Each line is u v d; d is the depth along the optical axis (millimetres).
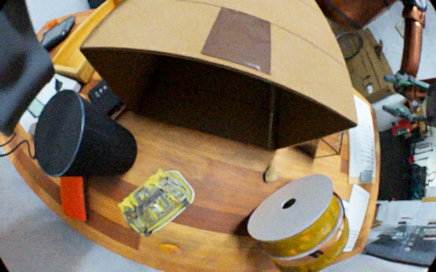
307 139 187
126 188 213
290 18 121
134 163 225
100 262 153
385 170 1542
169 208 207
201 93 270
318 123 170
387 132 1758
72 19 236
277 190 251
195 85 272
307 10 143
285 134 251
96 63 105
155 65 261
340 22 305
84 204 175
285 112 268
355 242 258
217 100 272
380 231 491
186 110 258
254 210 241
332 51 123
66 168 78
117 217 196
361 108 372
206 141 255
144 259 185
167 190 213
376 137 373
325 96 99
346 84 112
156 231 205
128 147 191
